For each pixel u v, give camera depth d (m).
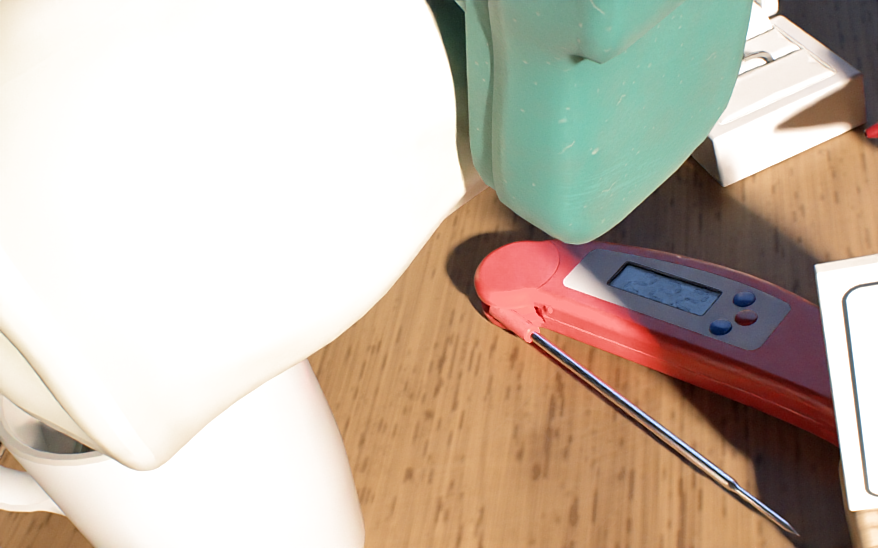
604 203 0.107
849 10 0.477
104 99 0.091
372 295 0.108
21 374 0.114
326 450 0.304
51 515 0.397
